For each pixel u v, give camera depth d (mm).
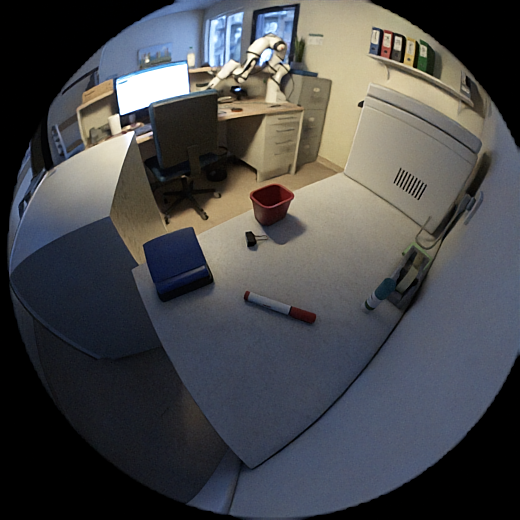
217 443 677
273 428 241
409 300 399
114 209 403
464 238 304
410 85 1148
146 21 1346
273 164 1854
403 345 242
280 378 293
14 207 585
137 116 1270
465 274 200
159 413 725
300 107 1545
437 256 476
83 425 474
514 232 100
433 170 460
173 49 2518
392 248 499
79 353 801
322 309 378
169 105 836
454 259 294
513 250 93
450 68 681
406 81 1151
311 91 1636
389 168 574
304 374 299
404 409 112
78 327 536
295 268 435
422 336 204
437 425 61
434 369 123
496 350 59
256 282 406
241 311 364
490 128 404
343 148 2076
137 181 701
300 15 1301
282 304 361
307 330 350
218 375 288
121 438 557
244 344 326
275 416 253
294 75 1495
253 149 1762
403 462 53
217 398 264
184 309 354
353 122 1811
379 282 426
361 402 197
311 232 509
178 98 861
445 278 279
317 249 474
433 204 506
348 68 1475
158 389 804
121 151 587
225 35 2315
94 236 373
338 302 389
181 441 652
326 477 91
